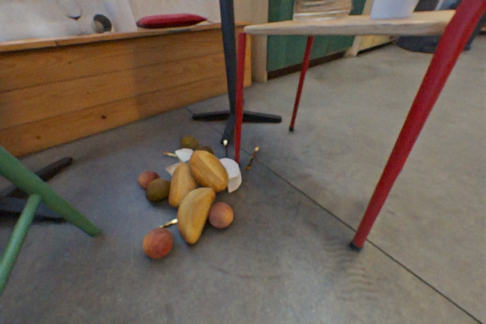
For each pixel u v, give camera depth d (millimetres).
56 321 361
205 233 489
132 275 418
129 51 911
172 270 421
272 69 1481
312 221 497
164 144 863
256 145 806
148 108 1101
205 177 515
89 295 392
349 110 1023
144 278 412
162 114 1150
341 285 377
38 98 799
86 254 464
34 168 777
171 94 1144
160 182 554
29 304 386
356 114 979
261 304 361
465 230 450
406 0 287
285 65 1550
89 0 1014
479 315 328
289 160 709
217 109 1157
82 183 681
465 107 961
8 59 699
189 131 949
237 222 509
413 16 300
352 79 1465
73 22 1018
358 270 397
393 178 297
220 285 391
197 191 469
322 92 1276
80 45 797
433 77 213
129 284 404
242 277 401
